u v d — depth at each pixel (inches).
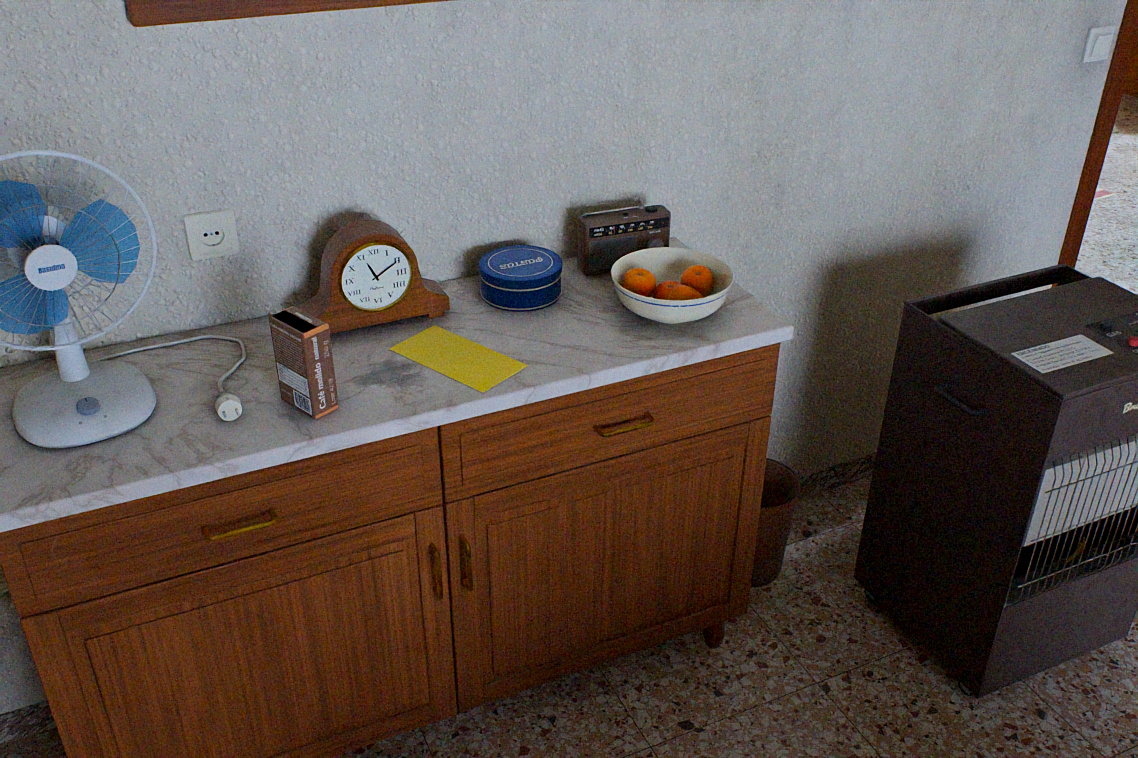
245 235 73.81
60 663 64.29
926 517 87.01
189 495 62.55
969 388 79.32
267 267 75.58
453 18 72.72
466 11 72.87
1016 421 75.76
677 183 86.87
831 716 87.41
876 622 96.50
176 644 67.29
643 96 81.74
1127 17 98.54
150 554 63.15
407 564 72.41
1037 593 81.95
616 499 77.55
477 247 81.91
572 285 81.25
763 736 85.68
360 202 76.19
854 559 103.70
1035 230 107.89
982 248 105.86
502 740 85.25
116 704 67.54
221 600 67.39
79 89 65.13
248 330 75.13
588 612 82.05
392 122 74.39
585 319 76.69
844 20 86.17
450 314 77.25
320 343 63.72
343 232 72.60
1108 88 101.92
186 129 68.85
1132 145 204.35
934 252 103.26
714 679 90.73
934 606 88.53
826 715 87.50
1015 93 97.83
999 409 77.01
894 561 92.15
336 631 72.32
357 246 71.40
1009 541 78.97
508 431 70.07
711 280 77.12
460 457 69.63
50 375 67.63
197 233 71.92
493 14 73.76
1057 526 81.86
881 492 91.72
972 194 101.69
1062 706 88.40
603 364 71.38
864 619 96.82
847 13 85.97
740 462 81.52
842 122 91.02
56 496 59.13
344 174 74.71
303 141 72.40
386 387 68.84
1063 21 96.12
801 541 105.94
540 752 84.27
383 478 67.64
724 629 92.98
